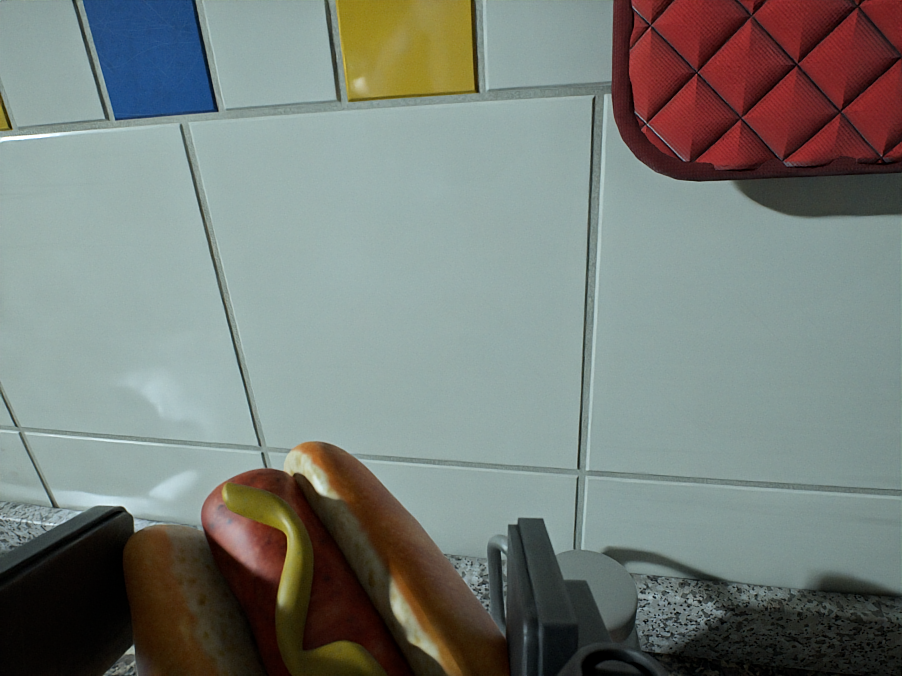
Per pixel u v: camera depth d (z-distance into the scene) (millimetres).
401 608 101
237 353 325
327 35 240
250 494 107
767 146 197
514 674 90
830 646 306
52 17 260
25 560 88
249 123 264
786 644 312
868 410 263
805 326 252
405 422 321
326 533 114
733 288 252
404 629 99
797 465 283
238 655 98
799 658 314
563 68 227
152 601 99
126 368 347
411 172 259
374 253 280
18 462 411
